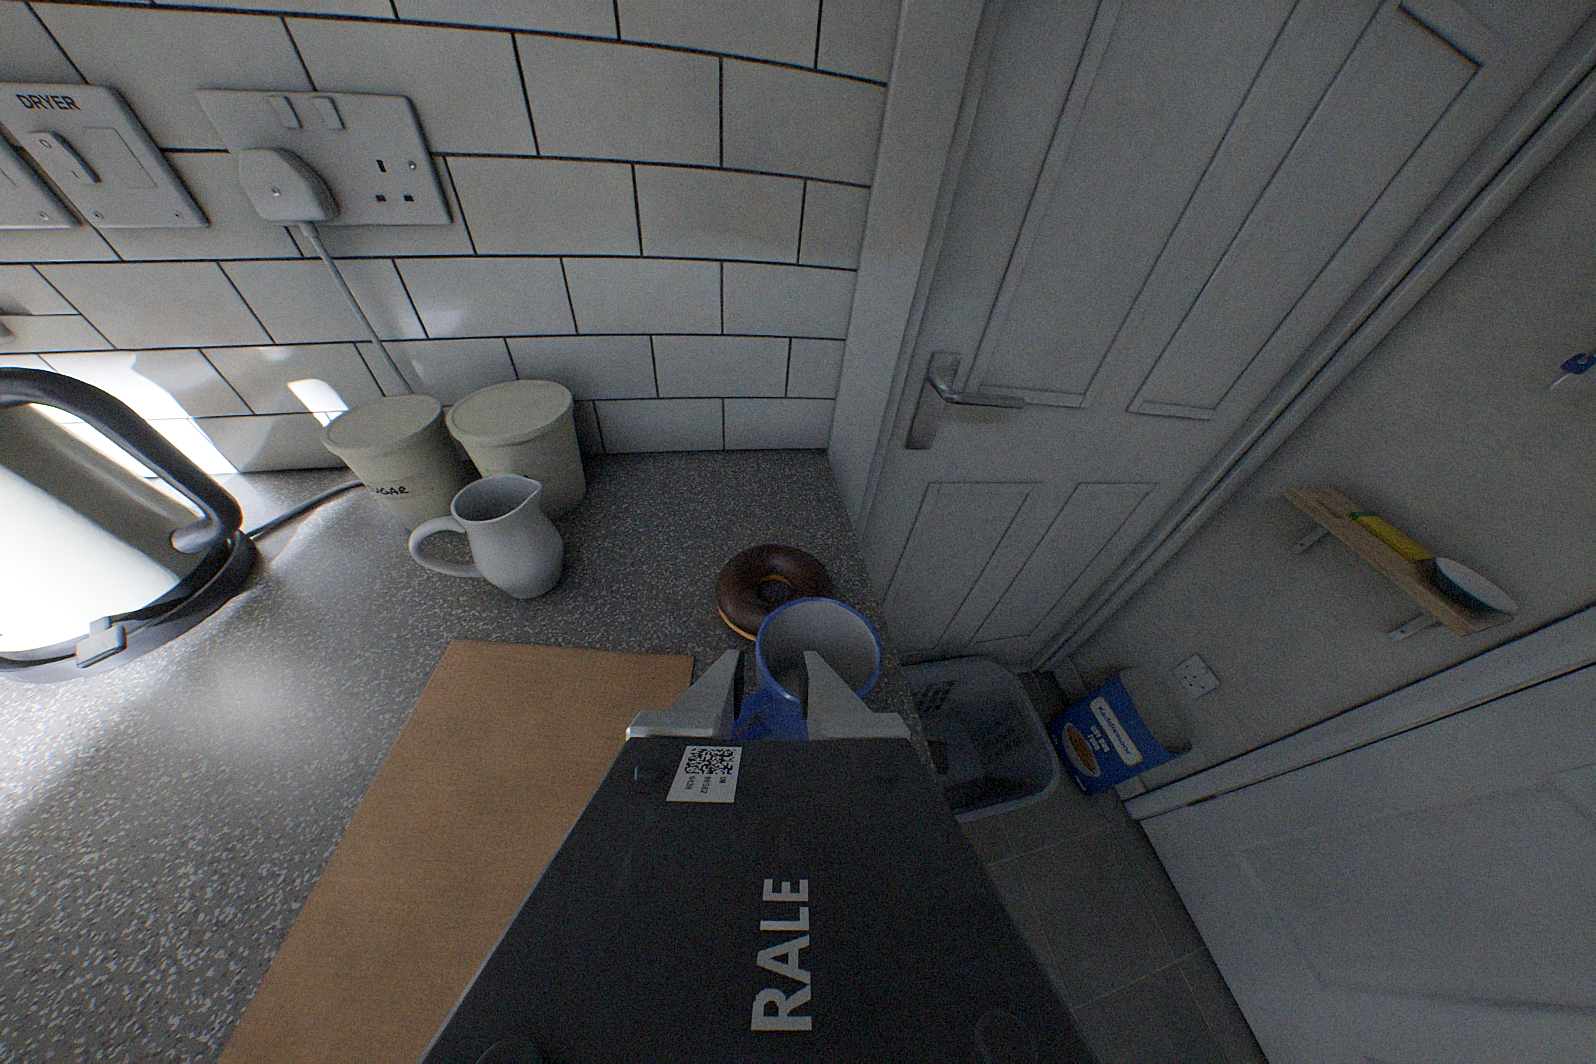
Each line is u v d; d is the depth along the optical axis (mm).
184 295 307
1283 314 577
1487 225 462
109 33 203
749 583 373
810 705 153
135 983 170
